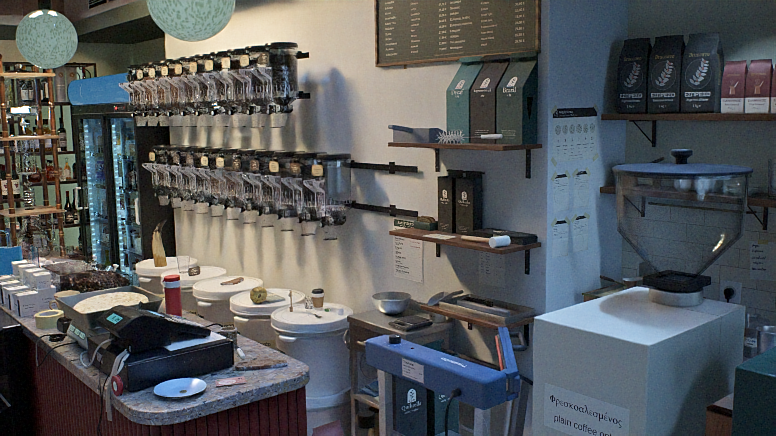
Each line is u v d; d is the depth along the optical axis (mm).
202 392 2386
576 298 3128
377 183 3737
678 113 2863
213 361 2562
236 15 4626
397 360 1678
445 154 3347
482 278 3250
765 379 896
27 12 6935
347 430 3897
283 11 4221
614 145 3197
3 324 3227
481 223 3178
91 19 6097
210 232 5200
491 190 3159
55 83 6600
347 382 3901
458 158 3288
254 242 4742
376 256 3803
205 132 5104
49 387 3083
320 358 3732
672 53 2850
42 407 3213
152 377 2424
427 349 1680
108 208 6079
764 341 2508
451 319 3405
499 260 3164
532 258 3027
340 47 3852
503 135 2923
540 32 2870
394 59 3525
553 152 2932
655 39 2923
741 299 2912
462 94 3066
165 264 5170
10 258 3817
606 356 1071
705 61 2744
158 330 2504
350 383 3946
